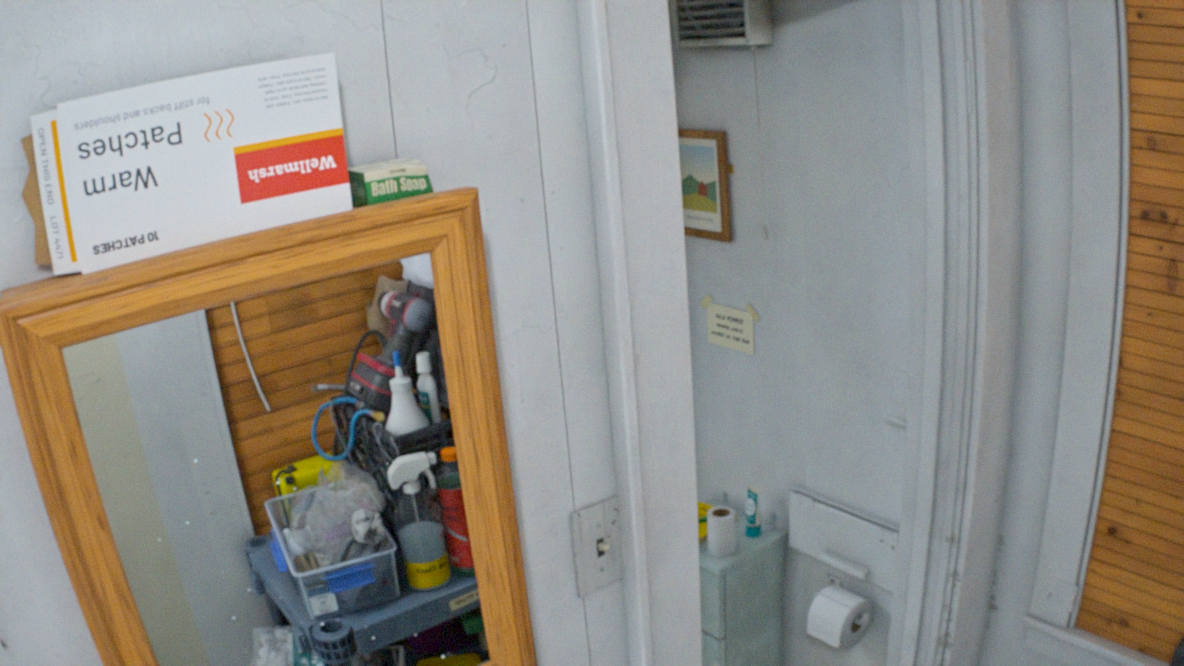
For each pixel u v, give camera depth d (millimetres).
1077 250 1470
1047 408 1620
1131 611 1533
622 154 963
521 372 969
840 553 2023
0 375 649
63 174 617
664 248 1024
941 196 1492
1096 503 1555
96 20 637
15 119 615
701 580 2119
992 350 1539
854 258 1813
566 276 978
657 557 1122
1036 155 1507
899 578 1795
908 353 1763
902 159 1653
